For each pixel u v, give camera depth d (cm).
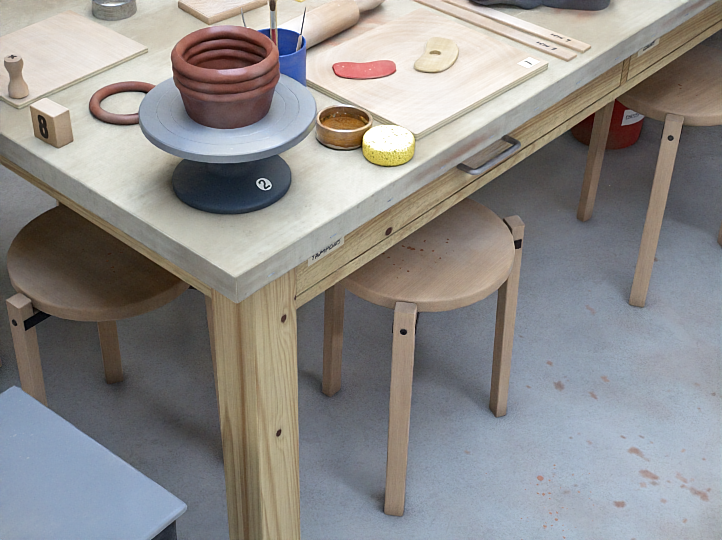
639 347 250.1
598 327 255.0
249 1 195.2
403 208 170.0
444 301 188.5
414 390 238.4
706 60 253.6
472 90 173.5
